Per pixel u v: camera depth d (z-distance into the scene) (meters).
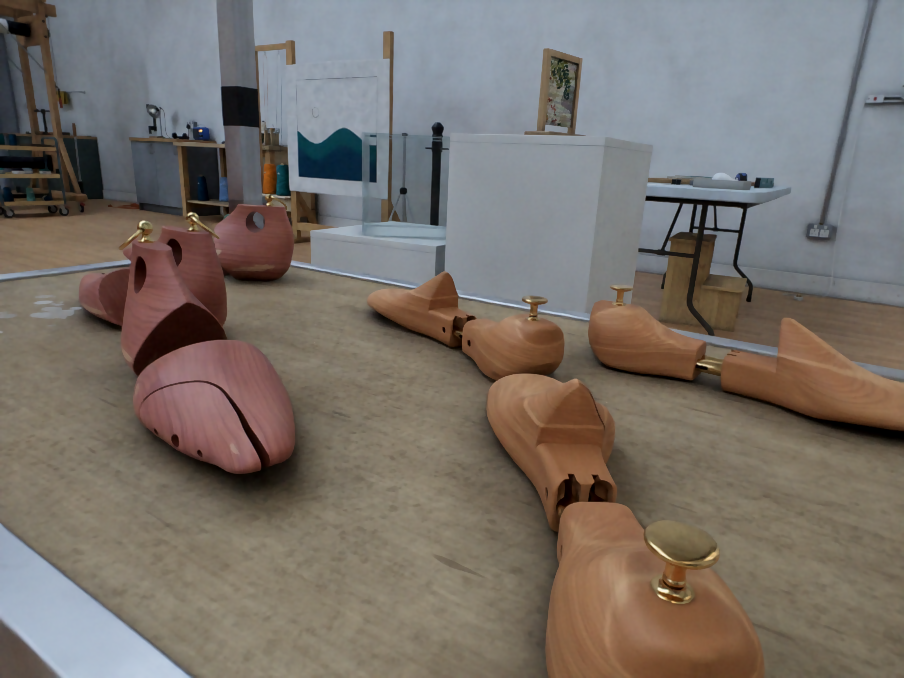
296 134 5.133
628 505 0.299
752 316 3.436
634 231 1.431
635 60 4.440
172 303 0.378
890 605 0.237
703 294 3.108
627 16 4.402
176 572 0.237
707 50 4.170
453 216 1.355
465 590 0.234
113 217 6.693
